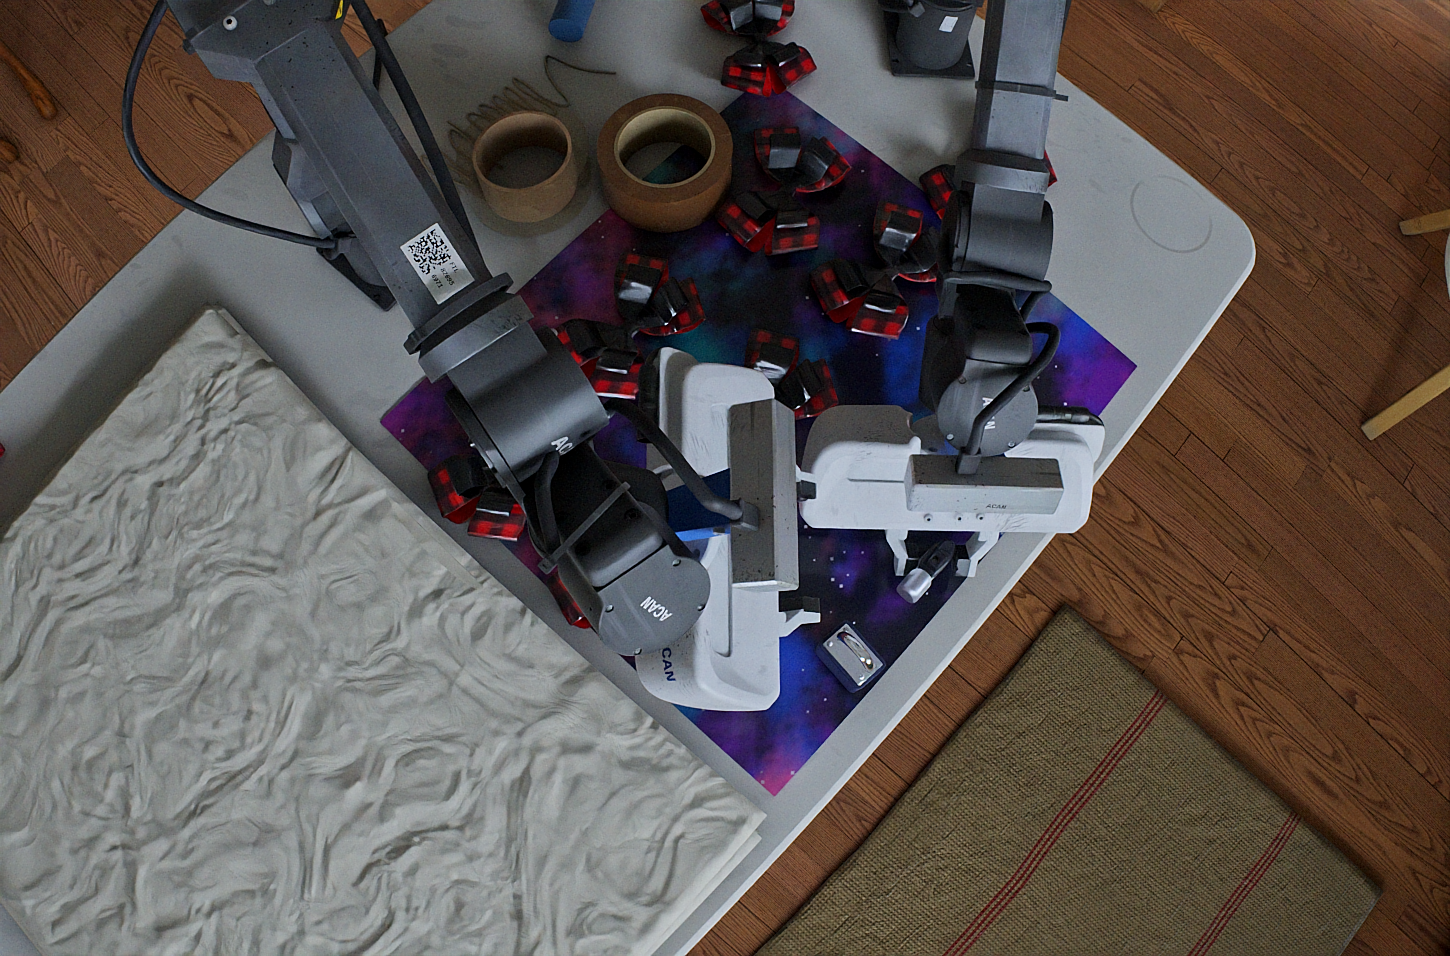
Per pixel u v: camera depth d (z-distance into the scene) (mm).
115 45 1797
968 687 1467
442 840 677
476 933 659
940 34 838
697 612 488
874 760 1436
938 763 1425
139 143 1724
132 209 1681
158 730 692
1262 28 1852
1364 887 1365
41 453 775
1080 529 1537
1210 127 1767
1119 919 1362
